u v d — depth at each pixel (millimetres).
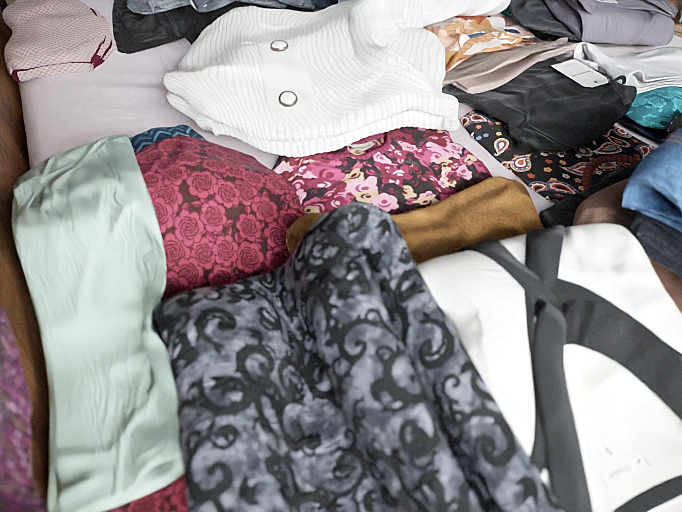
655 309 472
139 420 468
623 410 468
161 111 838
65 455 457
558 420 411
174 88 718
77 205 562
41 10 996
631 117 798
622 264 493
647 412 463
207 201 584
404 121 714
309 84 721
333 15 842
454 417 407
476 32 898
